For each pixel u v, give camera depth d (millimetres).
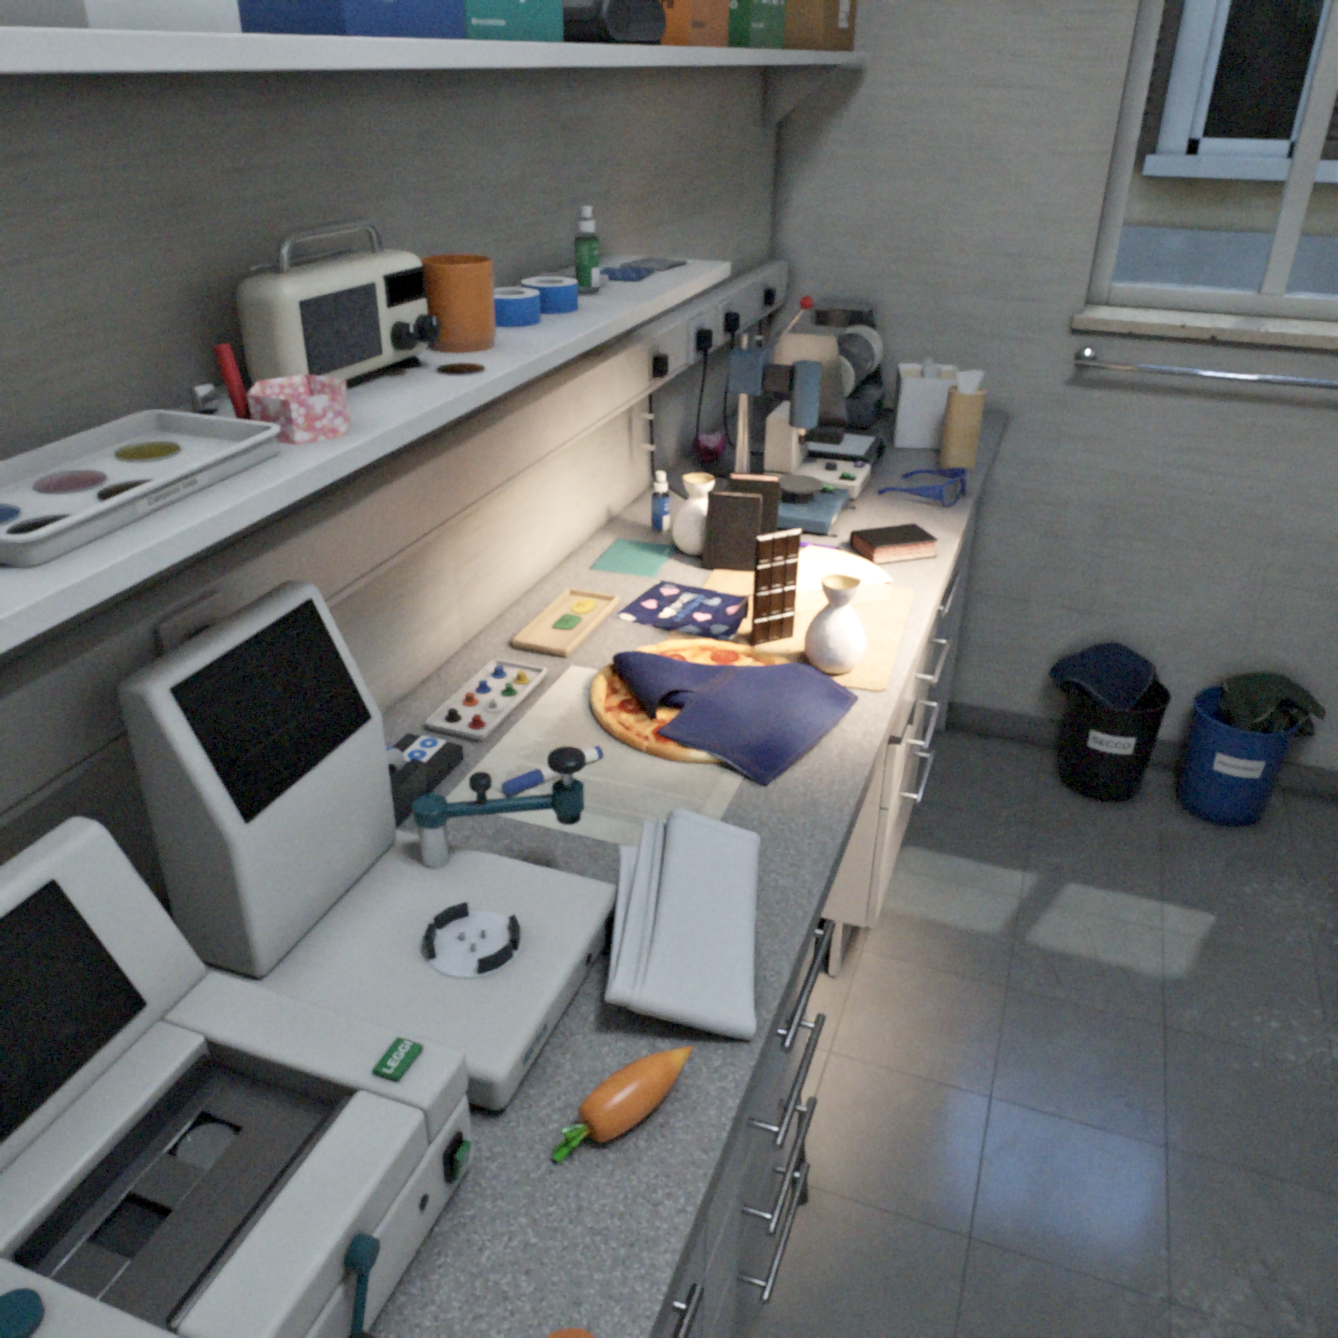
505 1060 912
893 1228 1842
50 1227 710
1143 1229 1844
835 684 1540
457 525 1584
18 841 971
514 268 1609
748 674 1538
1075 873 2649
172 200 1007
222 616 1076
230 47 748
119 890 850
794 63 1957
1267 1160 1962
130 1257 720
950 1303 1732
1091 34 2388
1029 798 2916
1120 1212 1871
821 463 2287
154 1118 785
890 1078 2112
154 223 992
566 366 1825
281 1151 779
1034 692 3090
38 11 700
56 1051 776
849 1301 1733
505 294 1401
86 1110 773
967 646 3100
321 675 1025
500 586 1742
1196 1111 2052
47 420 925
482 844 1241
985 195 2594
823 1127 2014
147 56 687
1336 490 2608
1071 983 2334
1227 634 2839
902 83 2553
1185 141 5665
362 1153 744
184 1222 731
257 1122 800
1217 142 5646
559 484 1879
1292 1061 2156
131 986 832
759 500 1854
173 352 1039
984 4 2432
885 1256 1799
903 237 2695
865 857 2179
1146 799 2917
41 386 914
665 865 1093
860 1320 1707
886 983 2329
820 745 1425
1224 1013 2264
